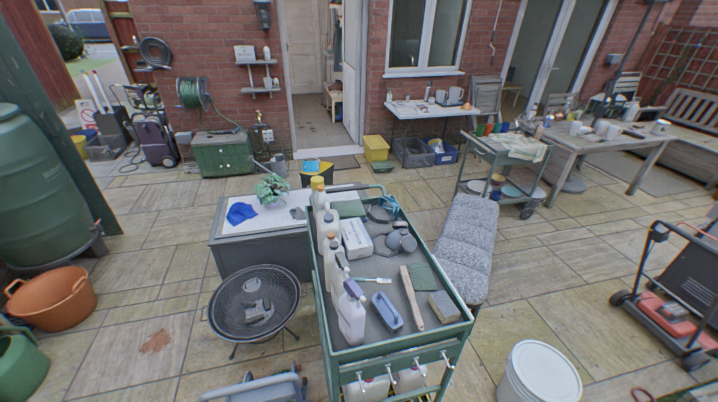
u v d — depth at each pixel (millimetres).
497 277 2380
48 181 1878
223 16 3025
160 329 1965
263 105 3597
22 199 1777
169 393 1649
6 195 1719
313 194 1493
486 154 2638
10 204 1746
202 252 2565
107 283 2273
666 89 4304
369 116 4002
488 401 1639
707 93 3891
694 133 3905
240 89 3441
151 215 2988
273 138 3753
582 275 2410
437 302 1099
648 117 4555
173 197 3262
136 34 5682
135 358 1806
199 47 3123
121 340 1899
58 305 1821
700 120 3988
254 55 3164
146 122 3514
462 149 4433
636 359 1844
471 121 4137
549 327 2024
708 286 1933
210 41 3114
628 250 2664
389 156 4199
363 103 4101
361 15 3576
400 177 3705
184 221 2915
